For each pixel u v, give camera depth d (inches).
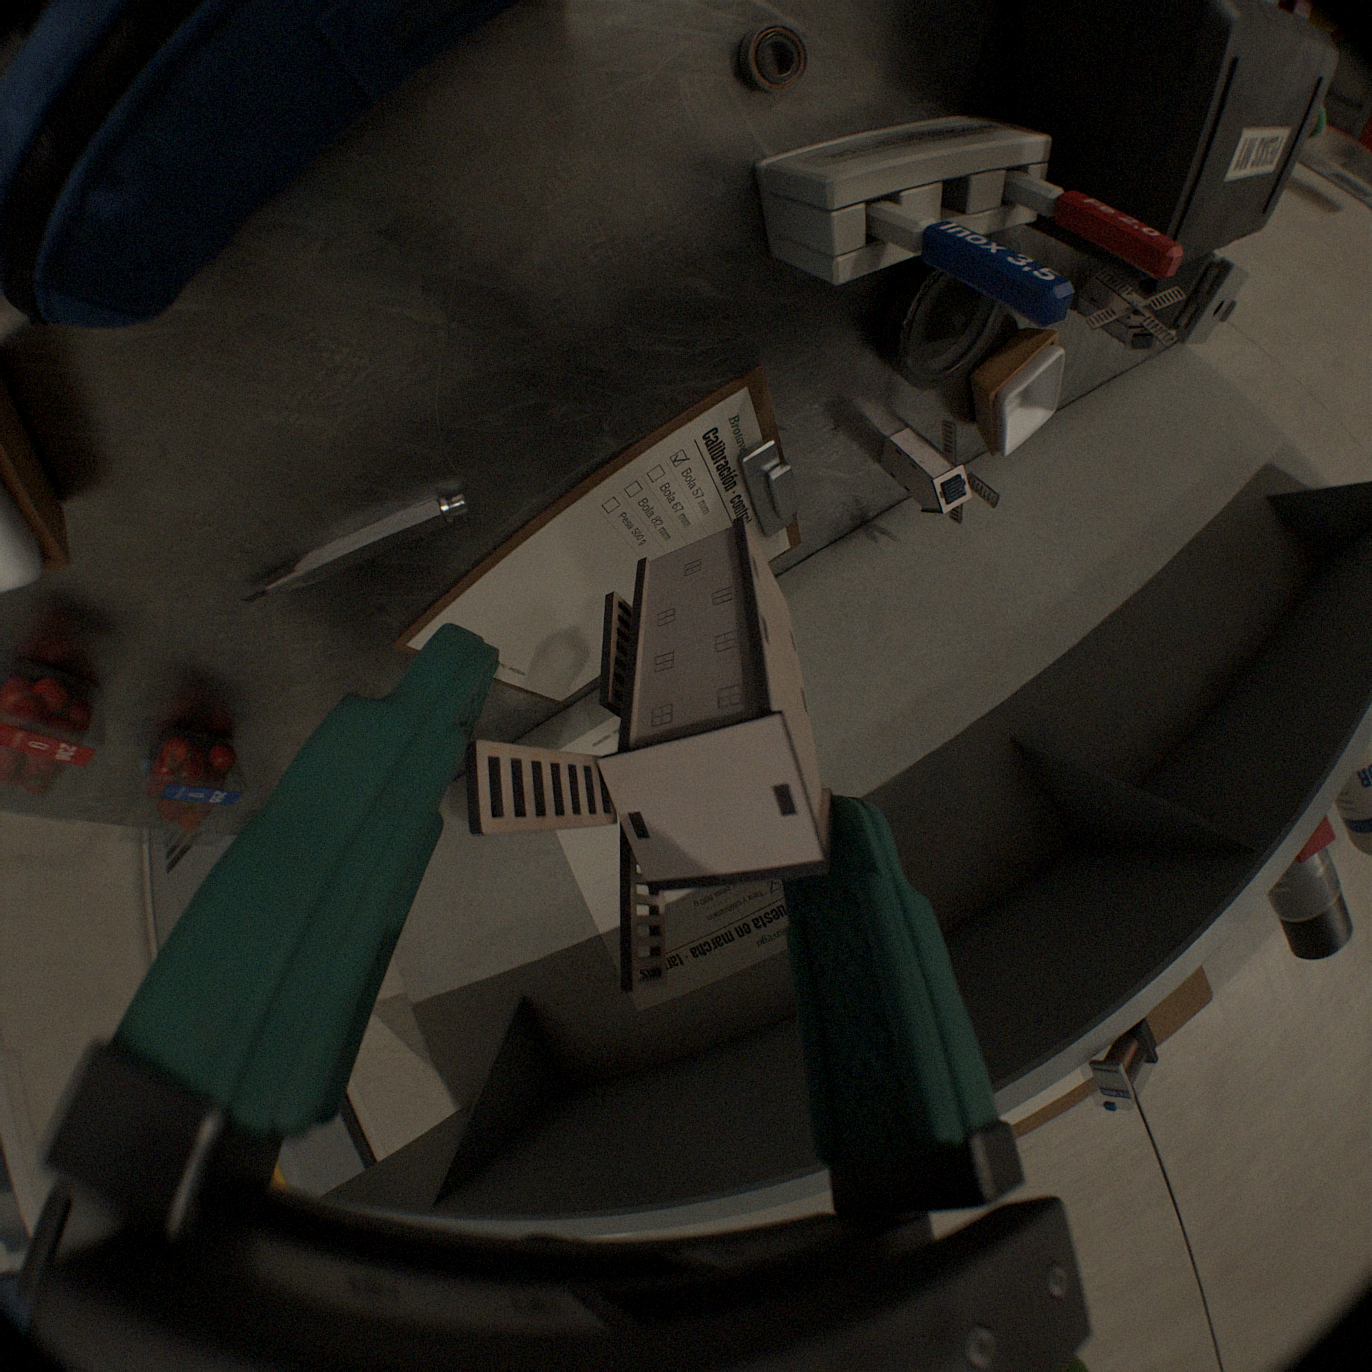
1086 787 10.79
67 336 2.28
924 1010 2.15
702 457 11.33
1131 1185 7.15
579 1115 11.96
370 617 10.48
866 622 17.48
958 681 15.71
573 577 13.08
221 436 5.12
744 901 15.79
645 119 4.17
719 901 16.05
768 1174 6.02
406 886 2.17
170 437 4.51
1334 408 10.69
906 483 14.45
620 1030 15.45
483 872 19.27
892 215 4.83
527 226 5.13
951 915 13.42
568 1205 6.74
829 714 16.92
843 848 3.44
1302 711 6.12
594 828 18.35
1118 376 16.46
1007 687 15.03
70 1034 16.46
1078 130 3.60
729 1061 12.30
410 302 5.33
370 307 5.05
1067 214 4.24
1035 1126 5.82
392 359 5.96
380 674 12.42
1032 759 13.51
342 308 4.81
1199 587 12.87
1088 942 7.23
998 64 3.46
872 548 18.28
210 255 2.34
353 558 8.19
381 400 6.45
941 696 15.78
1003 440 13.84
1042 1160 9.34
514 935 17.94
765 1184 5.80
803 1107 7.93
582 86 3.46
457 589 11.22
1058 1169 8.89
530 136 3.90
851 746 16.33
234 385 4.67
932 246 4.61
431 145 3.46
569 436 9.19
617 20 2.67
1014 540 16.38
